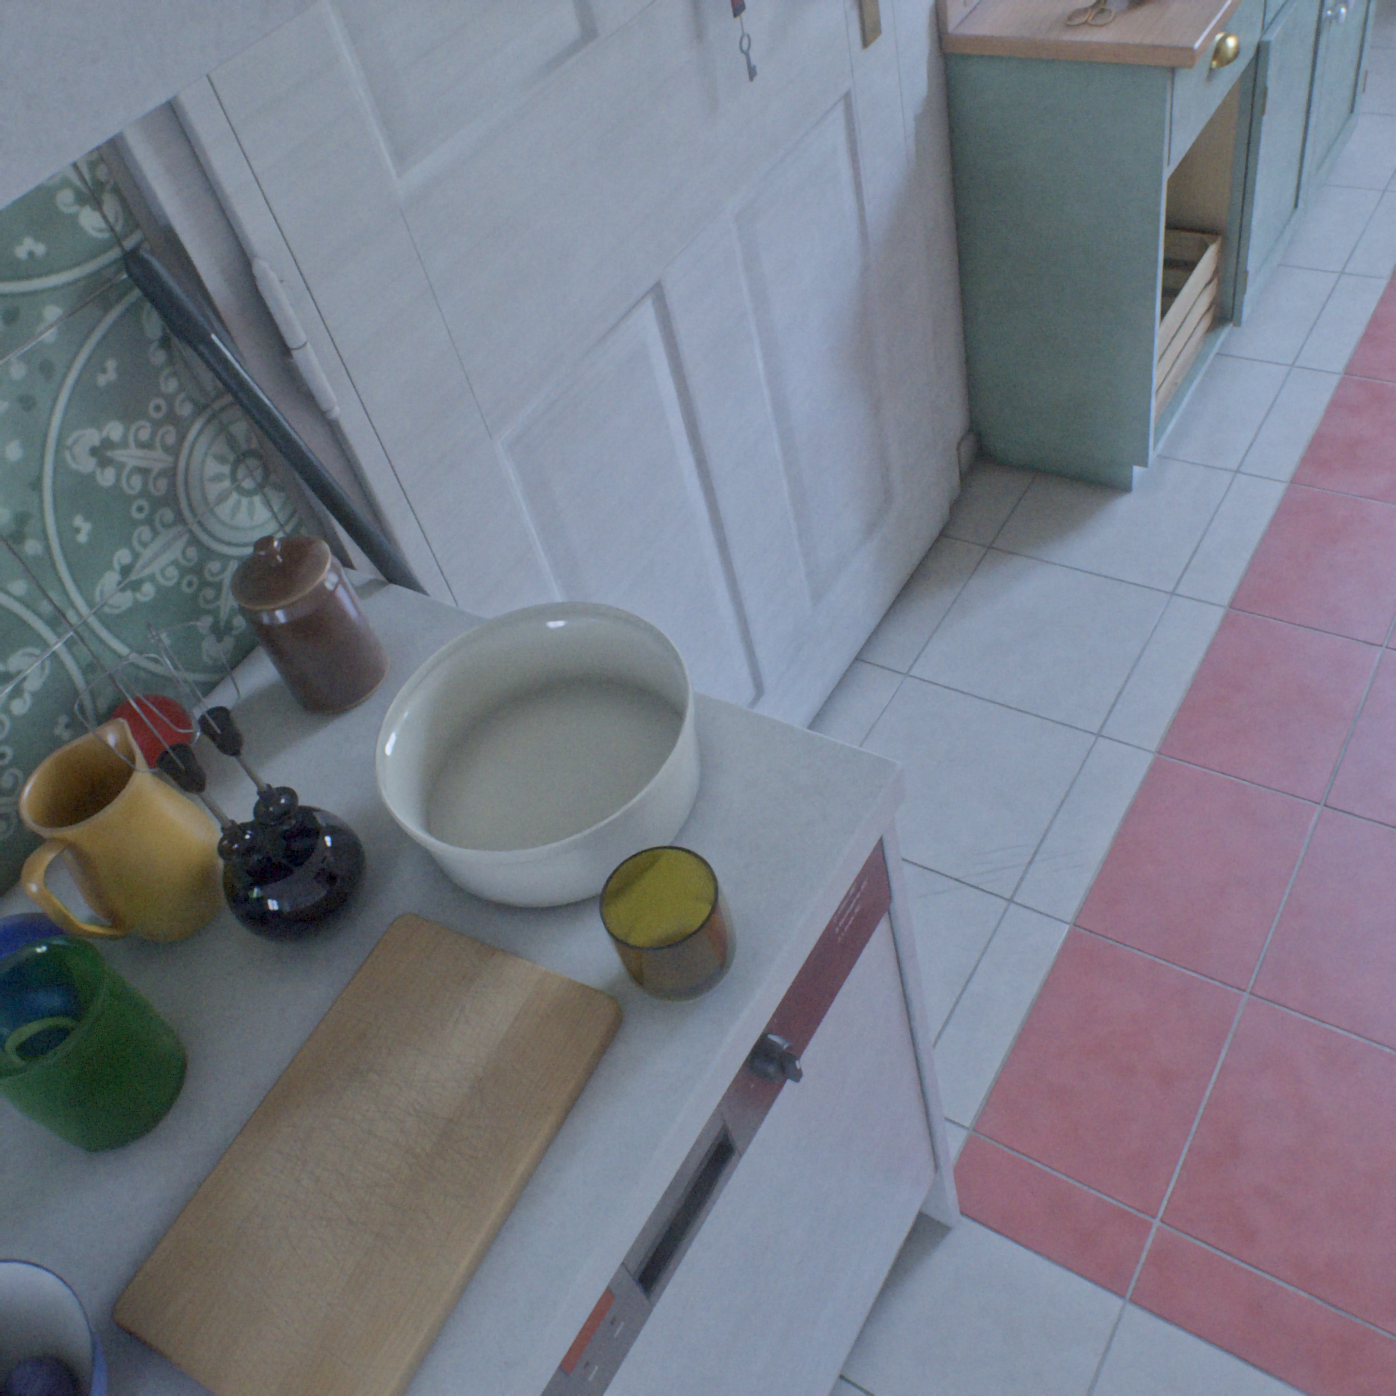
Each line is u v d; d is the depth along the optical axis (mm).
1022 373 2350
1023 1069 1731
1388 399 2452
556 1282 768
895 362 2079
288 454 1114
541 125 1282
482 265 1268
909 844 2000
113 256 991
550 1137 821
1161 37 1825
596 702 1066
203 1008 946
